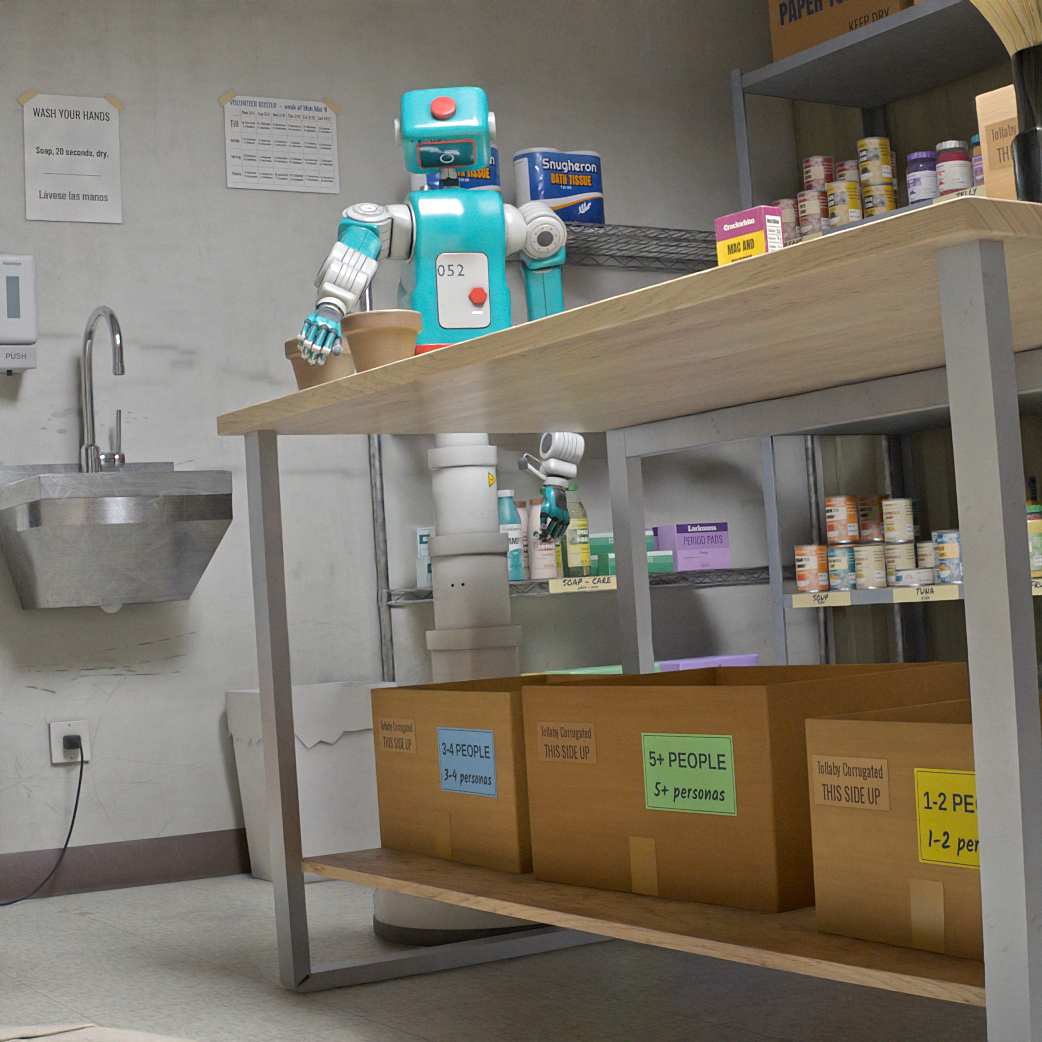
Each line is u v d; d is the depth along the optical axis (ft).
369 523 13.844
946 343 5.029
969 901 5.438
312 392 8.115
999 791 4.894
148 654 12.853
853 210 13.723
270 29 13.733
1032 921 4.823
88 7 12.979
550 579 13.363
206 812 12.977
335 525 13.696
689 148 15.725
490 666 10.150
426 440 14.155
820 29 14.018
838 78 14.331
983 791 4.945
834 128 15.801
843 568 13.861
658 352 6.936
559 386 7.864
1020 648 4.868
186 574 12.267
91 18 12.985
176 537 12.019
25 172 12.637
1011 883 4.857
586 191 14.202
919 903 5.643
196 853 12.896
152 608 12.897
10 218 12.569
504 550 10.311
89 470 12.500
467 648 10.134
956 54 13.763
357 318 8.221
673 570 14.052
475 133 10.116
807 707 6.670
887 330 6.684
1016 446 4.920
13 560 12.208
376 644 13.792
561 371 7.341
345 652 13.653
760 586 15.733
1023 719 4.855
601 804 7.355
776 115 16.277
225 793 13.065
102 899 12.107
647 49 15.583
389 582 13.891
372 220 10.130
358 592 13.750
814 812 6.121
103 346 12.860
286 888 8.783
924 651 15.014
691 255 15.636
